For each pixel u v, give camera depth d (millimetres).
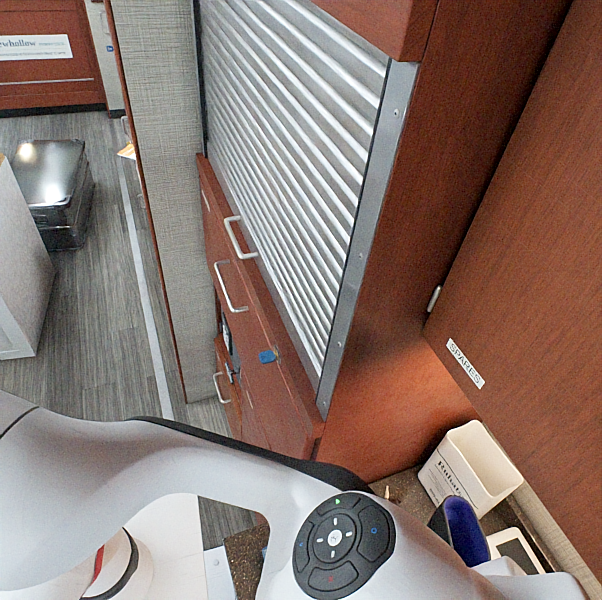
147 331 2359
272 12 560
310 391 702
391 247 424
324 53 453
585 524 370
